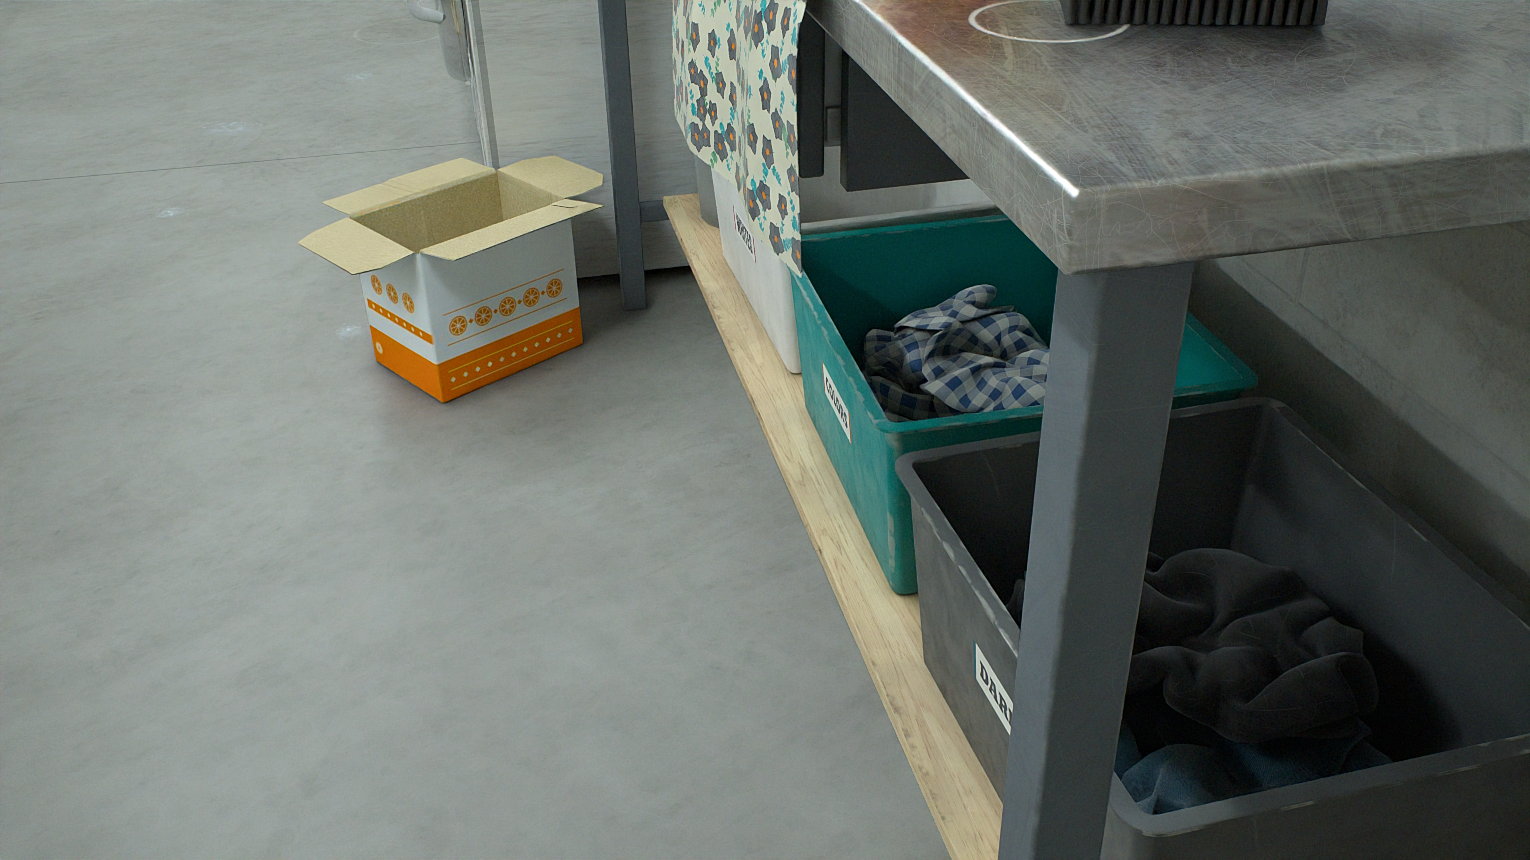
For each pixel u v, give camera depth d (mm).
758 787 1459
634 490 1943
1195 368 1414
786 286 1712
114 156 3132
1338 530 1203
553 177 2262
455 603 1734
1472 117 553
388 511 1910
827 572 1450
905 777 1468
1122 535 600
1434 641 1103
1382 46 637
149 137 3238
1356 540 1182
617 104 2232
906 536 1349
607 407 2142
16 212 2857
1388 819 931
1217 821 857
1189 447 1284
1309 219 525
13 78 3639
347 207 2177
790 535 1844
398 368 2224
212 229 2767
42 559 1831
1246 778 1096
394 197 2205
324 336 2363
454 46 2375
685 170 2437
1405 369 1340
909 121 933
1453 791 931
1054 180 512
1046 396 597
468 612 1718
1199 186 506
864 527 1478
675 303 2449
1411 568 1121
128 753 1523
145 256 2660
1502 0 697
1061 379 579
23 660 1659
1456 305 1260
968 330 1531
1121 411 564
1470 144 528
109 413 2153
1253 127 549
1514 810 967
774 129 872
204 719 1565
